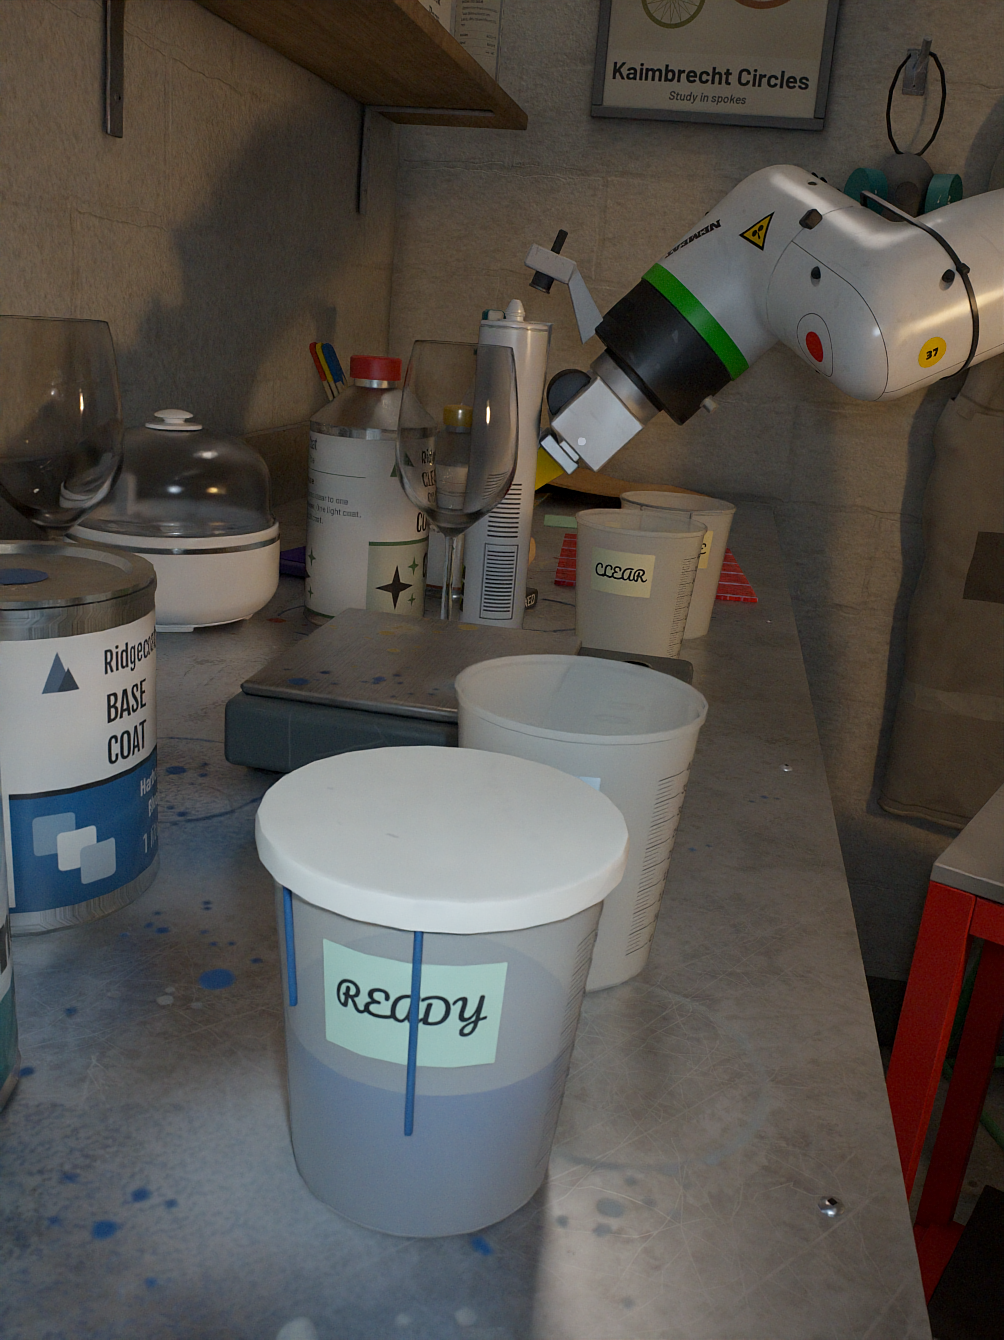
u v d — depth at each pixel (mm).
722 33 1565
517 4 1614
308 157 1361
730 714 749
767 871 532
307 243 1397
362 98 1467
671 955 453
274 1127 339
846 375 718
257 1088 356
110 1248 290
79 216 910
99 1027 379
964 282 693
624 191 1656
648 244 1670
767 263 766
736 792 621
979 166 1555
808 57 1552
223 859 501
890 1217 322
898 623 1747
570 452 825
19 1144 323
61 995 394
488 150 1677
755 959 455
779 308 761
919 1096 953
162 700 690
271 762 578
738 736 709
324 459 836
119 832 442
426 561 889
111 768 431
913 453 1676
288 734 572
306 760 574
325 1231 302
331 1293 283
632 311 820
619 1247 305
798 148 1595
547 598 1020
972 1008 1265
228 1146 330
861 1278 299
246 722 575
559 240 834
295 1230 302
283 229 1319
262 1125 340
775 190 783
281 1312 276
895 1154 348
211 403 1197
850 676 1784
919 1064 947
